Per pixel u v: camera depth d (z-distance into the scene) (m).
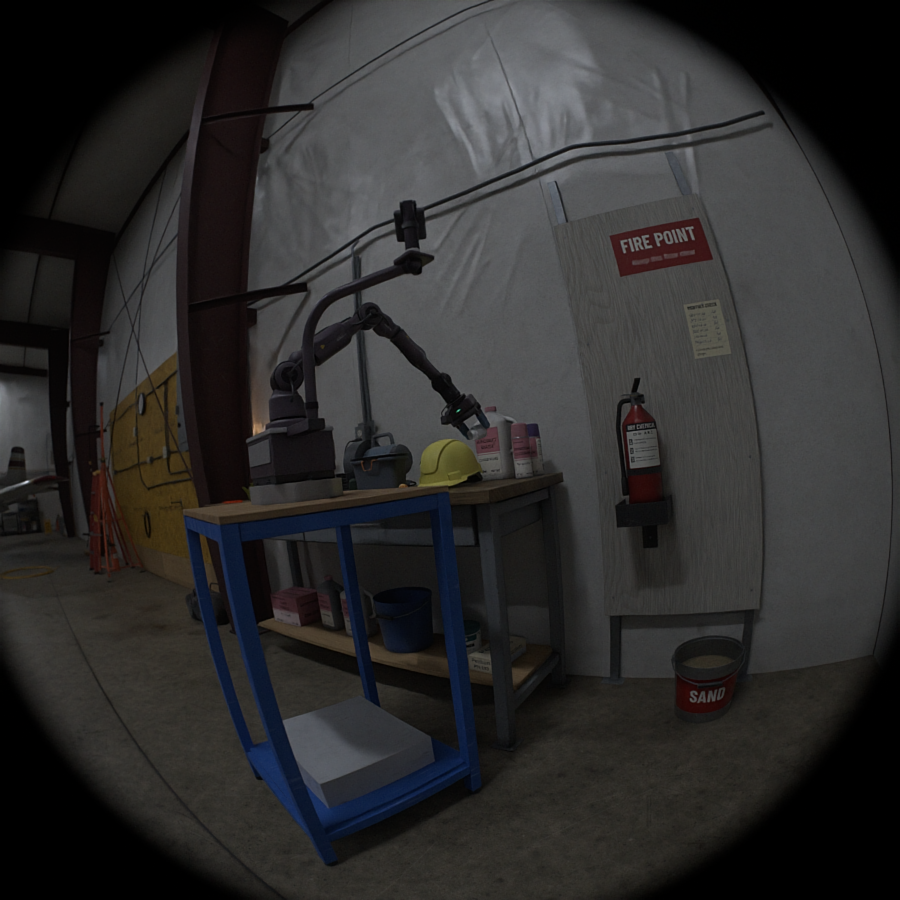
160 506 4.285
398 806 0.873
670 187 1.421
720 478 1.390
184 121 4.296
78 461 5.989
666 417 1.502
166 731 1.304
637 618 1.617
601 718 1.362
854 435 1.080
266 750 1.102
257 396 3.002
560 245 1.689
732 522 1.363
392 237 2.260
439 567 1.072
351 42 2.519
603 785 0.968
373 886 0.643
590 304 1.641
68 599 3.162
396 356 2.258
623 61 1.410
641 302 1.523
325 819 0.784
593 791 0.952
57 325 9.303
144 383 4.548
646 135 1.439
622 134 1.505
